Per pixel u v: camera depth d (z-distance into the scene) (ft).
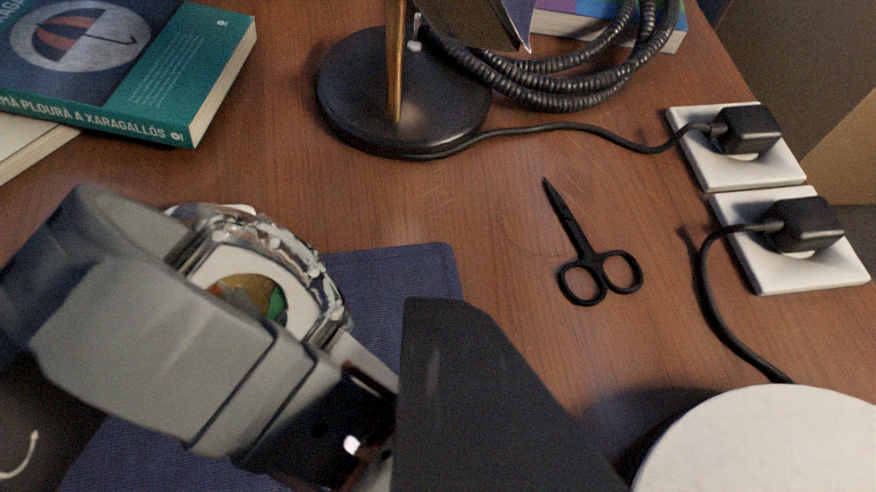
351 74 1.410
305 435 0.285
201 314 0.229
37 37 1.288
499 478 0.217
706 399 1.002
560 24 1.621
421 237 1.255
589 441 0.235
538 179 1.372
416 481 0.215
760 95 5.144
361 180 1.320
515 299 1.196
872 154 4.680
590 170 1.403
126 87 1.240
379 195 1.303
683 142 1.456
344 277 1.171
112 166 1.274
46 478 0.300
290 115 1.403
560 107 1.453
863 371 1.186
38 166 1.256
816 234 1.225
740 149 1.395
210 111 1.304
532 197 1.342
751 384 1.147
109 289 0.217
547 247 1.272
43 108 1.209
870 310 1.266
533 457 0.227
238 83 1.442
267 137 1.360
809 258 1.289
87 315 0.215
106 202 0.280
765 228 1.242
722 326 1.185
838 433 0.955
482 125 1.433
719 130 1.389
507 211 1.314
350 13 1.623
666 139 1.482
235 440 0.256
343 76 1.404
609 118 1.503
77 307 0.215
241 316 0.251
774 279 1.250
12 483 0.276
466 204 1.313
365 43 1.474
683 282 1.258
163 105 1.226
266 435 0.265
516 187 1.353
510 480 0.216
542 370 1.120
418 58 1.460
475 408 0.250
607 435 1.066
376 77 1.410
